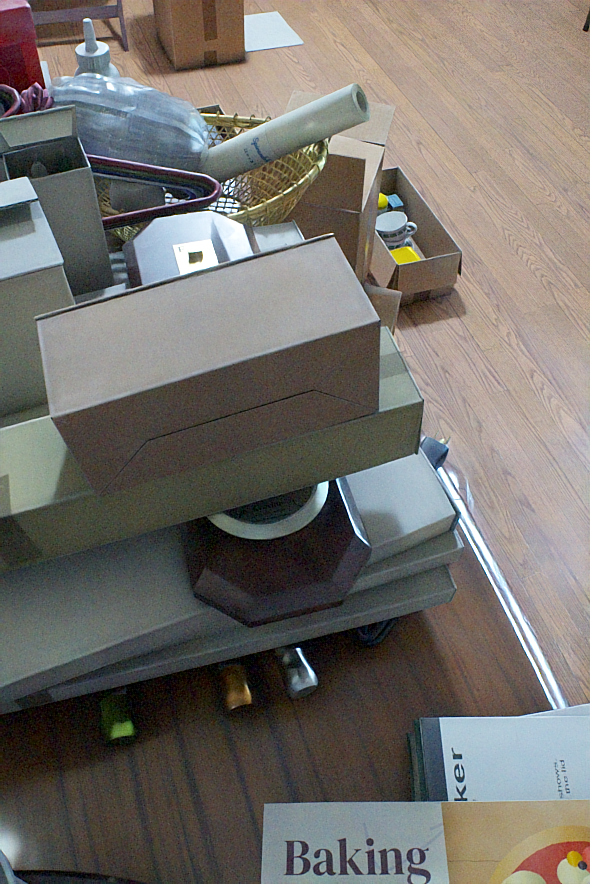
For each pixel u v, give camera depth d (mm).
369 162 1443
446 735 532
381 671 610
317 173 821
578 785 514
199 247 697
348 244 1407
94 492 447
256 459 477
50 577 517
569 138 2499
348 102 788
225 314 418
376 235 1909
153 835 531
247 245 704
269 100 2569
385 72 2722
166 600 510
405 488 572
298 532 521
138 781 552
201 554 508
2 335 538
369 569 563
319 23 2949
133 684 581
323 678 605
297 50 2801
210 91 2594
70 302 544
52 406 389
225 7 2560
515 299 1997
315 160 860
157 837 530
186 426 425
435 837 462
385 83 2672
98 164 778
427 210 1993
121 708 559
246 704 567
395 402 479
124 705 562
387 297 1656
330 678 605
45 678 487
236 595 493
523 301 1993
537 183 2328
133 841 528
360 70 2723
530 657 623
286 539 517
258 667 609
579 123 2562
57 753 562
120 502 473
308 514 523
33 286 519
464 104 2604
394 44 2862
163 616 503
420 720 539
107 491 449
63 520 471
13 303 521
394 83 2674
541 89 2695
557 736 534
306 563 506
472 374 1827
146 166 771
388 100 2599
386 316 1619
